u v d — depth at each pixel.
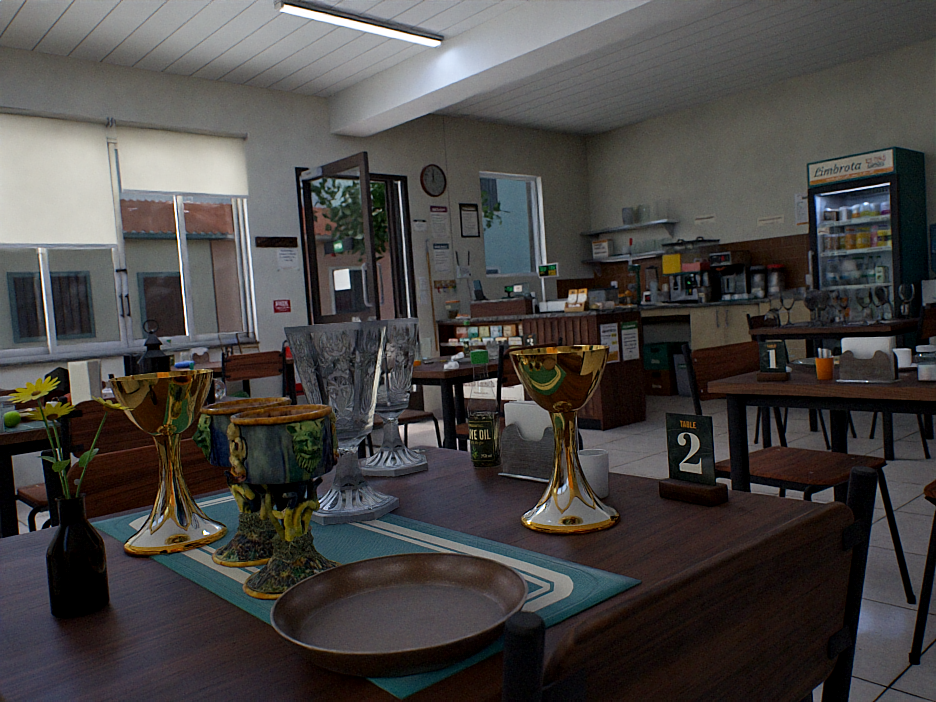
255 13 4.568
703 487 0.930
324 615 0.650
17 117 4.842
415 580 0.709
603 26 4.364
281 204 6.098
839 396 1.918
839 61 6.466
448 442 3.297
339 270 5.955
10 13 4.364
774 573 0.585
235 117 5.849
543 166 8.171
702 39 5.623
